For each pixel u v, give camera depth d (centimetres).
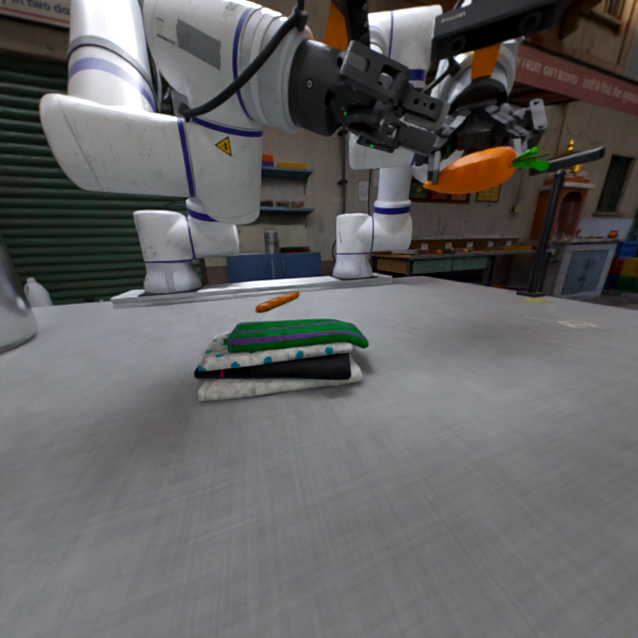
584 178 332.4
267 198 227.4
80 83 27.9
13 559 15.4
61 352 47.1
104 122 26.5
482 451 22.3
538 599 13.0
